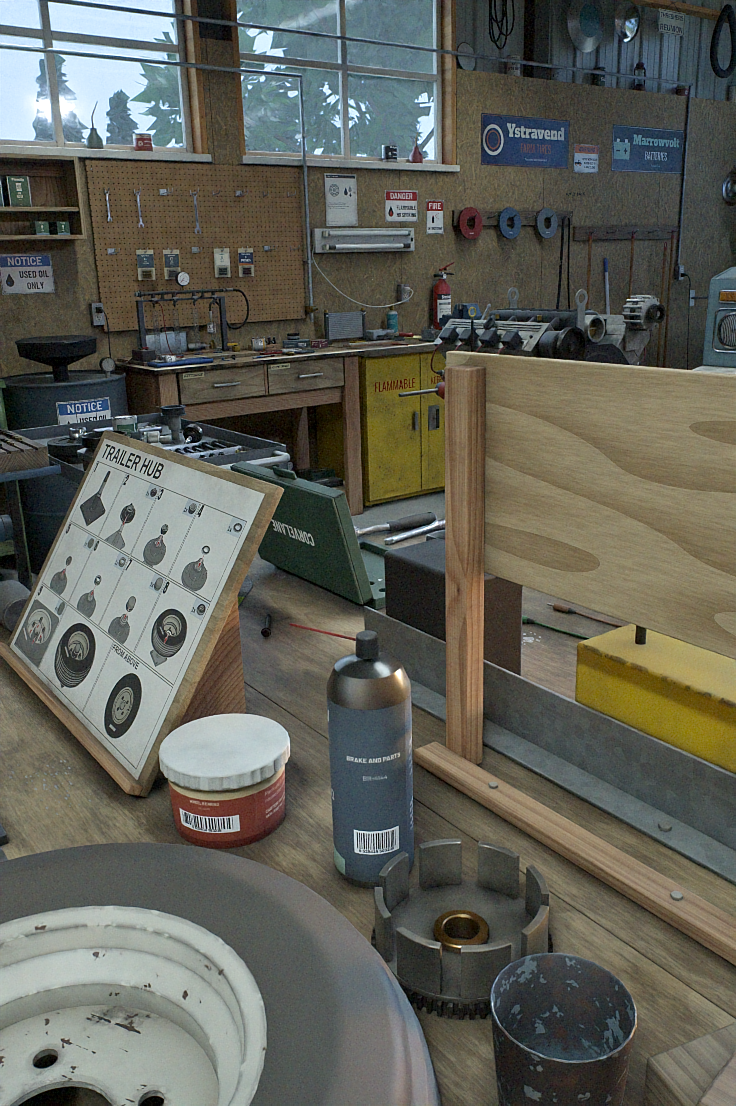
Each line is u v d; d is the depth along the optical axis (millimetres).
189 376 4394
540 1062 482
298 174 5096
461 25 5691
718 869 749
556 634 1236
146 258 4646
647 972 649
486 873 715
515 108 5908
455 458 832
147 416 3241
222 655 949
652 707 821
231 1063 480
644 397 682
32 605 1206
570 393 739
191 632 907
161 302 4802
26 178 4179
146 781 876
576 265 6544
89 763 948
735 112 7186
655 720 821
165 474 1063
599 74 6347
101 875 583
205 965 527
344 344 5169
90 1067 510
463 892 715
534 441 782
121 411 4285
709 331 5513
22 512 4261
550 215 6221
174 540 995
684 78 6964
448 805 855
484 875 716
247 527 900
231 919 543
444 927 675
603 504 734
